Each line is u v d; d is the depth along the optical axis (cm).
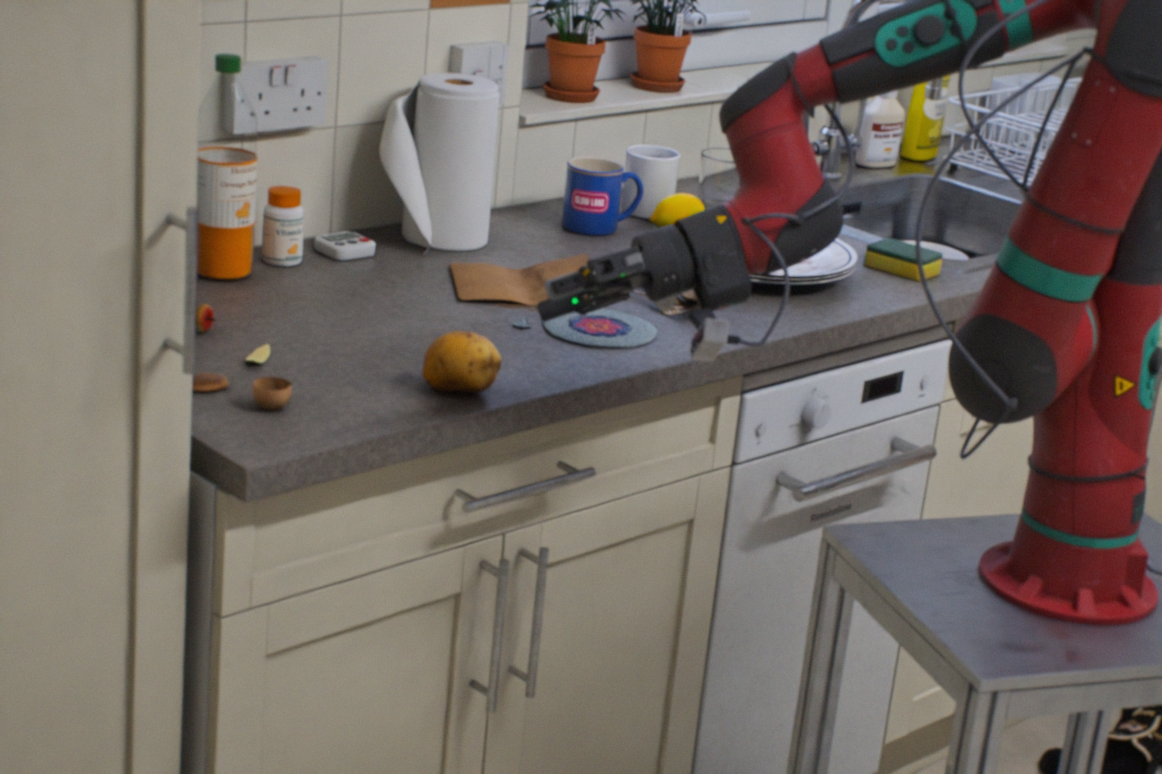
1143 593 244.7
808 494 272.1
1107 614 238.4
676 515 264.4
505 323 257.0
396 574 232.5
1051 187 210.1
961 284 290.9
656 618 270.0
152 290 200.5
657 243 217.4
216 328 245.4
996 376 218.1
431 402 229.5
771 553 281.3
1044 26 217.9
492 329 254.5
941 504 307.6
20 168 187.3
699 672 279.3
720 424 264.4
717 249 217.5
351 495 224.7
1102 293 231.5
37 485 199.9
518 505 242.8
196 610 219.8
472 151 278.6
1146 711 356.9
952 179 346.4
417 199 278.2
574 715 264.8
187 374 201.4
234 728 223.2
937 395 295.9
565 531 250.3
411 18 282.5
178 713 221.0
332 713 234.0
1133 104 204.8
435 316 257.0
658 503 261.0
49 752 211.8
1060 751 346.1
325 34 273.4
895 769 337.2
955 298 285.5
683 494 263.9
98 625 210.6
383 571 230.9
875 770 319.6
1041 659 228.3
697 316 218.6
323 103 273.4
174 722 221.0
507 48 292.6
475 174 280.1
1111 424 235.1
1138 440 236.3
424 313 257.7
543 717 260.5
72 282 194.9
